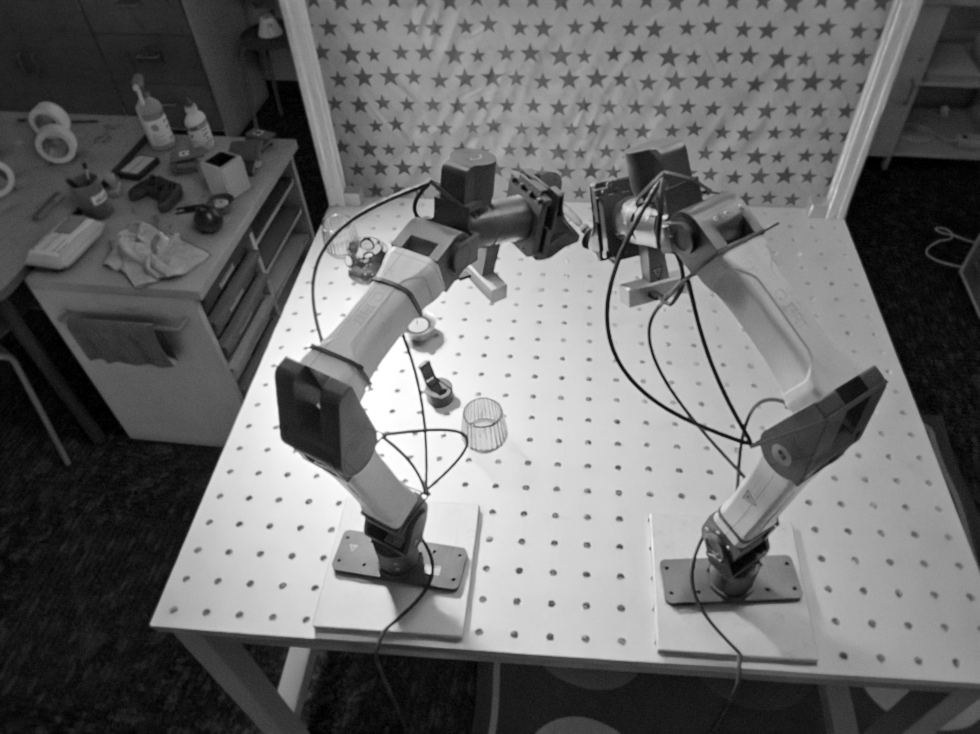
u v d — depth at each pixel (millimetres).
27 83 3400
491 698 1726
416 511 1002
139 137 2247
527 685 1744
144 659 1821
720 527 961
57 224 1890
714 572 1035
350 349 760
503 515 1172
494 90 1565
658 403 793
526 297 1529
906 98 2965
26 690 1774
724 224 751
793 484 795
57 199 2008
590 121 1600
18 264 1829
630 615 1053
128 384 2093
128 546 2041
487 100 1583
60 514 2119
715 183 1688
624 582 1088
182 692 1763
